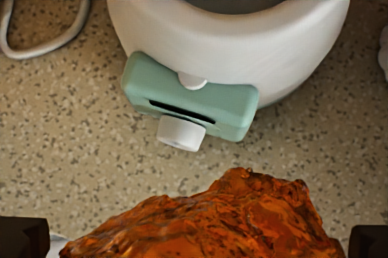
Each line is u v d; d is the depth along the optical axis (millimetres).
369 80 402
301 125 400
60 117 403
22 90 406
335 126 399
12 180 399
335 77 403
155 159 399
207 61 300
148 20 288
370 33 406
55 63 407
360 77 403
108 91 405
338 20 319
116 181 397
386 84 402
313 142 398
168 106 329
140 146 400
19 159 400
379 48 405
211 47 284
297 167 396
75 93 405
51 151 401
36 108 404
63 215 395
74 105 404
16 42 410
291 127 399
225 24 280
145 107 357
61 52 408
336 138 398
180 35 284
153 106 344
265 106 387
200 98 324
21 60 408
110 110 403
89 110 403
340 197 394
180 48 295
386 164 396
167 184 397
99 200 396
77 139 401
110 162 399
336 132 399
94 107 403
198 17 280
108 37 409
